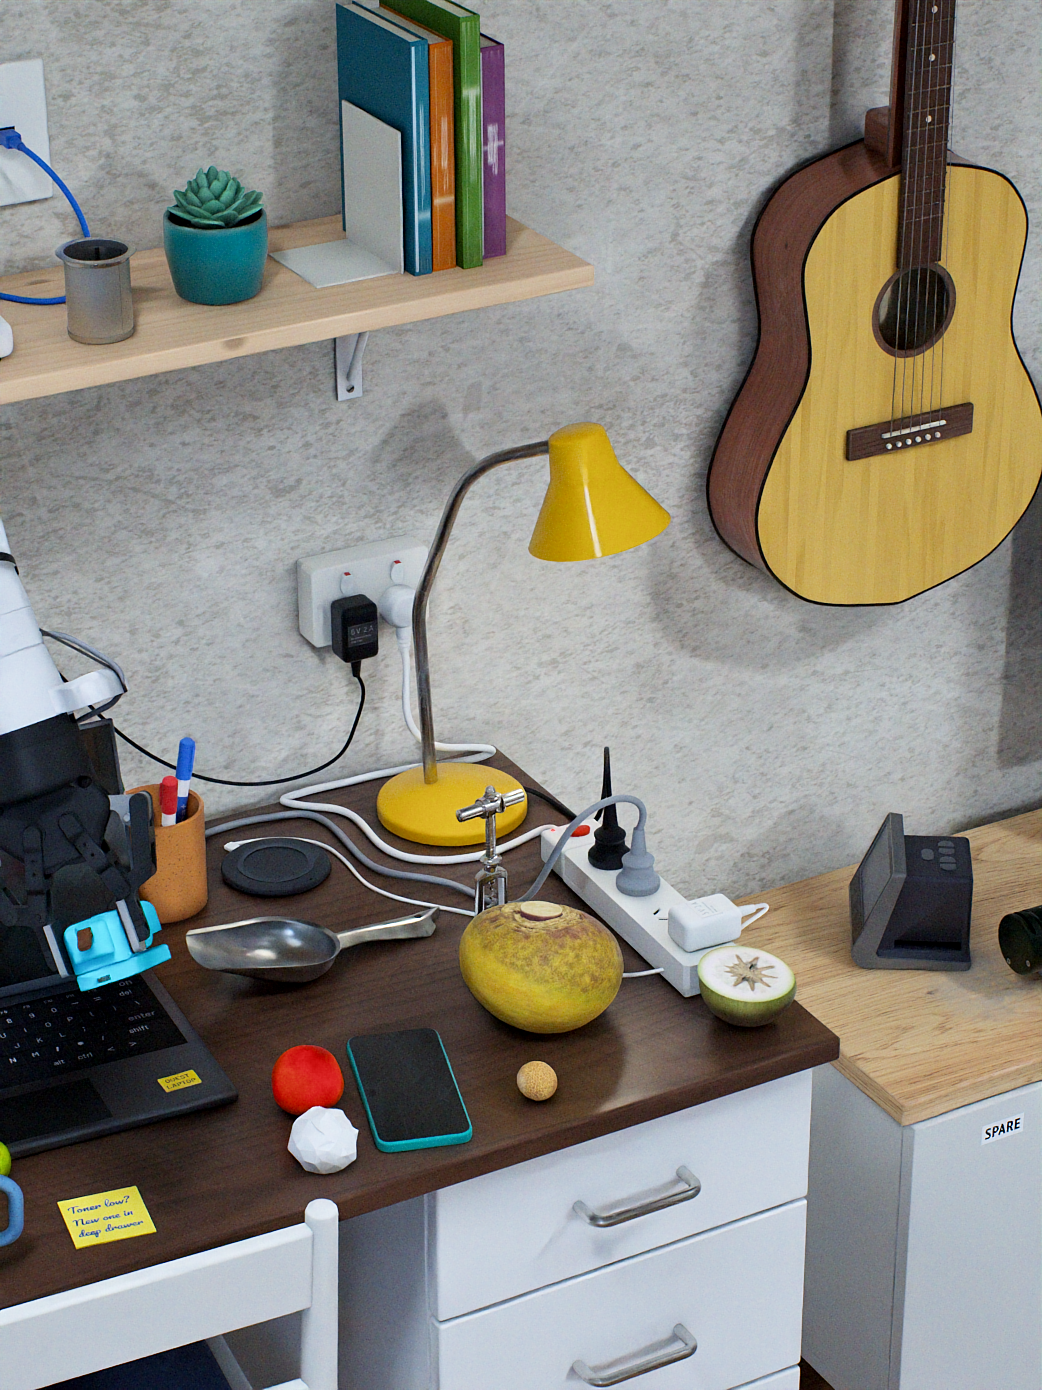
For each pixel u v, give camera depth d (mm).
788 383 3093
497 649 3148
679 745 3306
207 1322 2402
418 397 2990
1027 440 3233
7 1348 2328
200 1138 2595
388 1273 2720
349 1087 2656
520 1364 2717
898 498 3183
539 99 2925
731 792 3365
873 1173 3150
